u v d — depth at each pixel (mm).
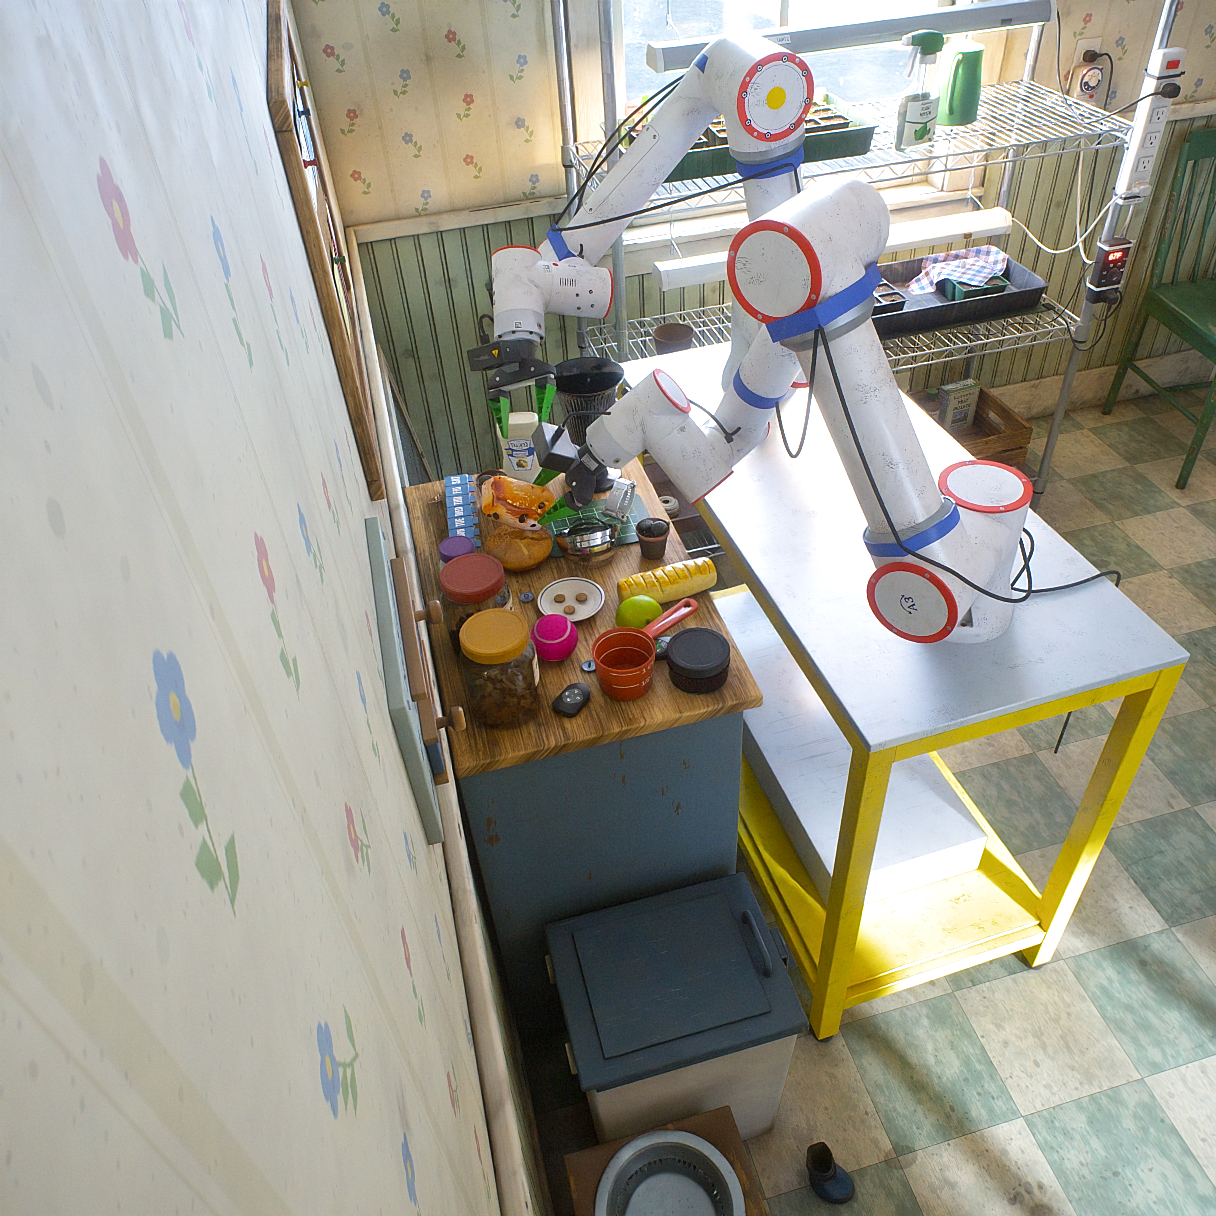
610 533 1534
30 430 162
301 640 394
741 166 1493
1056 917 1729
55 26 229
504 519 1496
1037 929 1768
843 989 1657
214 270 377
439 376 2666
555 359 2719
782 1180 1611
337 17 2098
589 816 1427
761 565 1512
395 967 463
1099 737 2263
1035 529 1541
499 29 2189
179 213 331
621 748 1350
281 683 332
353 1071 313
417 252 2442
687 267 2303
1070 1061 1727
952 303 2442
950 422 2920
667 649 1337
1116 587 1429
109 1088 139
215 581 269
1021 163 2707
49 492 164
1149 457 3087
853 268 1067
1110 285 2358
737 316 1805
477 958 915
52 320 184
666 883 1589
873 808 1328
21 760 134
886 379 1117
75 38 245
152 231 284
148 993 161
